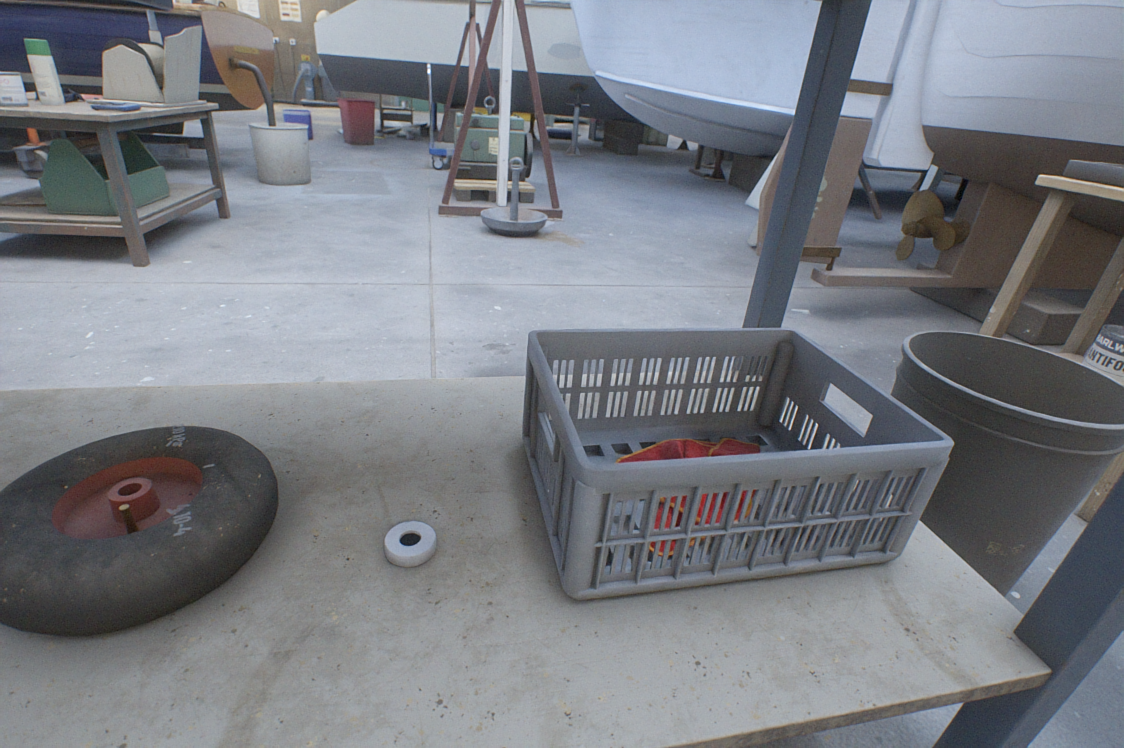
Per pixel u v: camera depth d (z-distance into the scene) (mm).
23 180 3047
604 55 4010
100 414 772
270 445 741
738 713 464
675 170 5704
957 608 581
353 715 439
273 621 507
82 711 424
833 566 602
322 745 417
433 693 460
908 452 539
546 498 654
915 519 594
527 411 747
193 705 435
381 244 2442
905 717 702
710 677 491
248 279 1931
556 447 575
